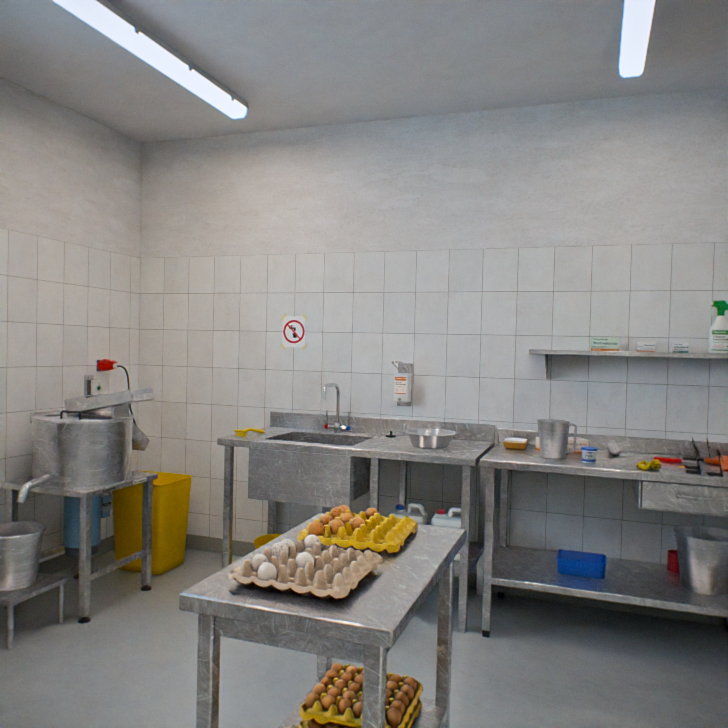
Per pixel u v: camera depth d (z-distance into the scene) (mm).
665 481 2910
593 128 3607
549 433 3236
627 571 3344
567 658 3018
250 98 3715
